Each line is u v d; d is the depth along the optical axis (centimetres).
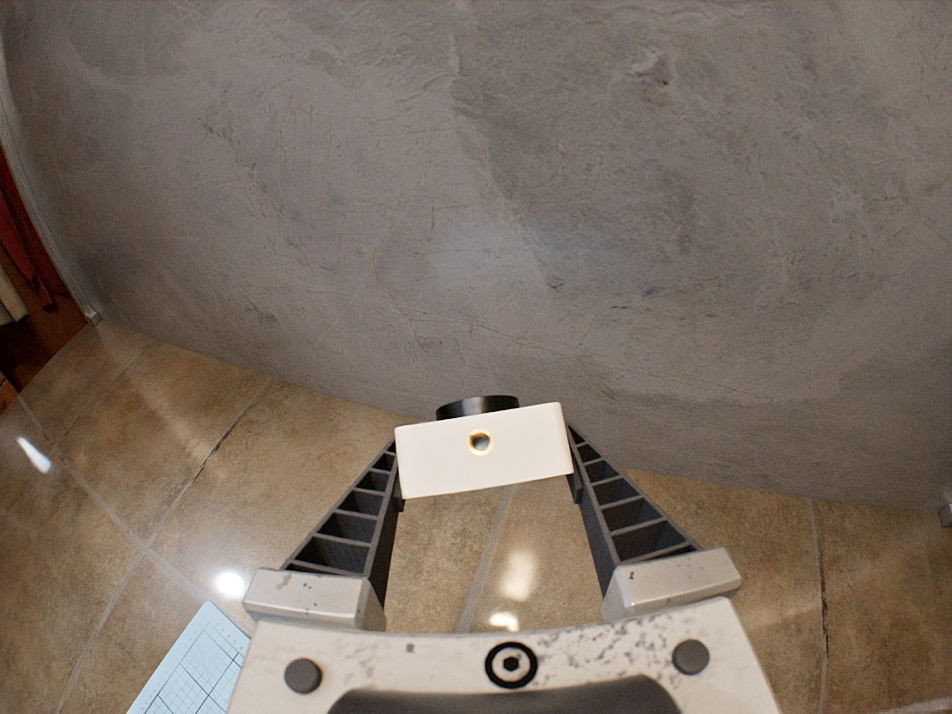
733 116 16.9
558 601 31.8
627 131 19.9
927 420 22.9
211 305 47.0
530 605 31.7
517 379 37.7
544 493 40.4
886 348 21.3
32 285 79.3
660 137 19.4
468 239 28.8
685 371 30.5
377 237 31.1
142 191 35.6
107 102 26.8
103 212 41.3
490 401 11.7
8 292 58.6
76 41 20.6
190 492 39.7
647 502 9.2
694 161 19.6
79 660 20.8
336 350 44.0
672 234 23.3
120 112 27.6
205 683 23.6
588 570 33.9
